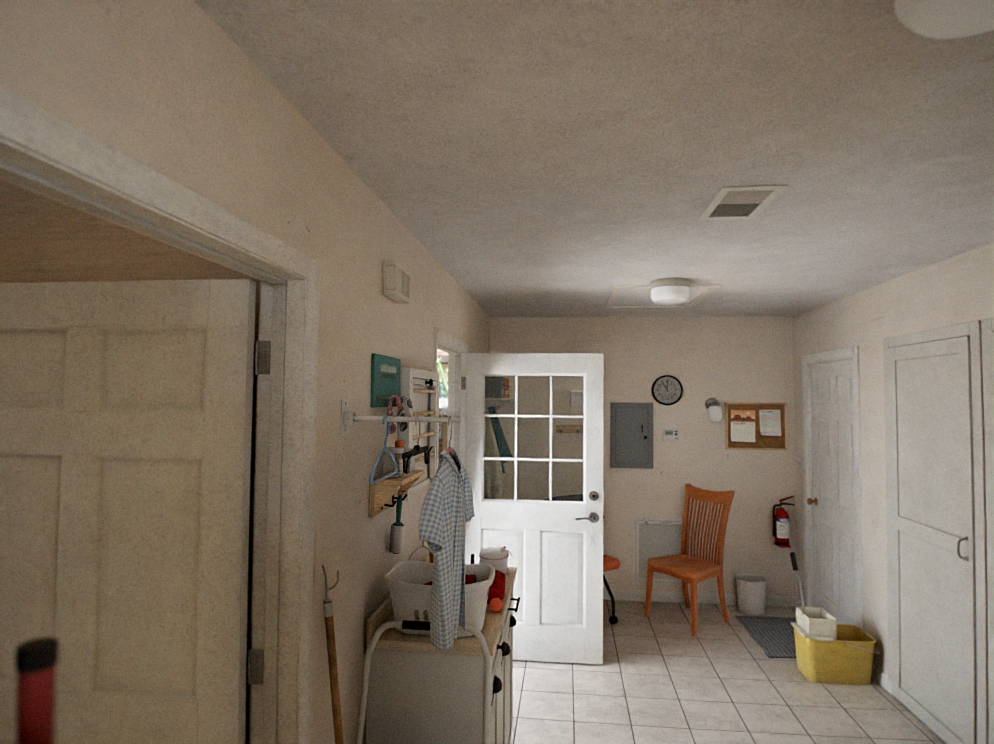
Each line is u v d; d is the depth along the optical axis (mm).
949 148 1648
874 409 3639
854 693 3391
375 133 1610
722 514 4574
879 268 3166
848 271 3251
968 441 2736
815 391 4592
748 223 2395
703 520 4713
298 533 1502
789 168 1819
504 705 2457
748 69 1274
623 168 1841
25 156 739
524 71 1296
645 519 5018
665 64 1261
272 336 1526
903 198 2066
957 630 2804
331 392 1713
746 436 4960
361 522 1967
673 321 5093
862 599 3756
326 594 1637
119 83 885
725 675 3630
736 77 1307
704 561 4579
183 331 1526
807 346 4677
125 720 1476
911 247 2723
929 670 3018
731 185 1973
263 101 1315
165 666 1476
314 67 1284
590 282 3653
